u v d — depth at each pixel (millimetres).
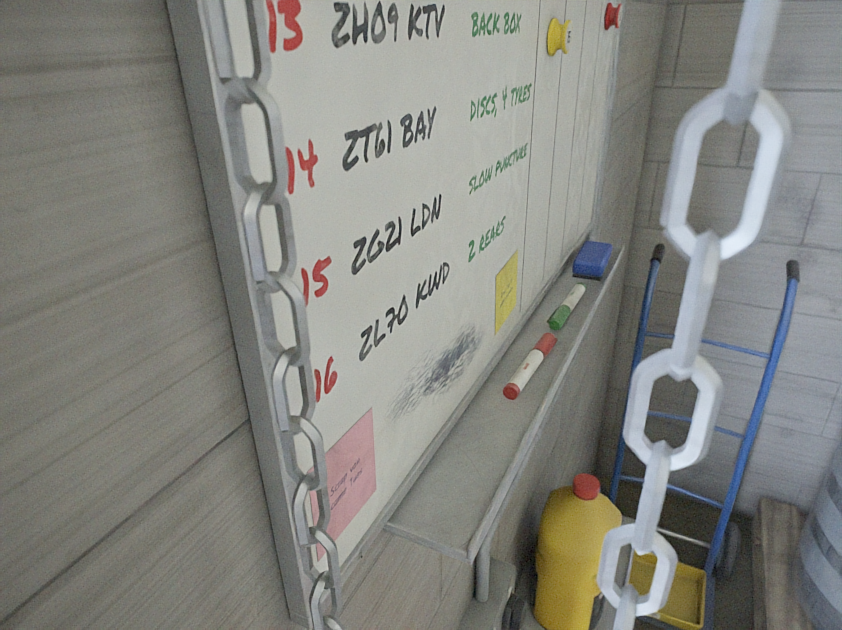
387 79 341
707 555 2087
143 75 213
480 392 627
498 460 529
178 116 230
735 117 112
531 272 748
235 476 305
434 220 440
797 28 1547
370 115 332
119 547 244
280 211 190
